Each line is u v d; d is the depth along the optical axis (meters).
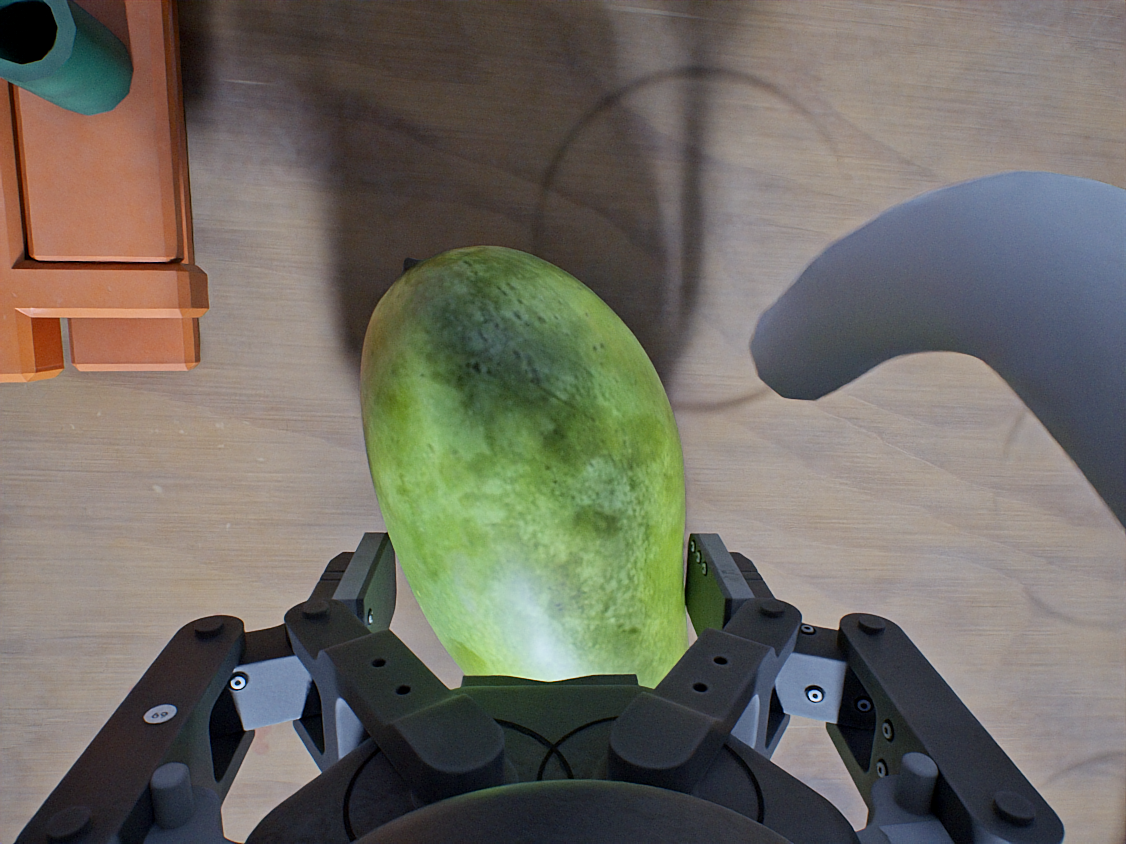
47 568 0.207
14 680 0.210
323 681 0.132
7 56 0.140
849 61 0.216
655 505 0.176
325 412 0.211
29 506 0.204
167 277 0.165
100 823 0.099
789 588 0.237
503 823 0.069
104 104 0.155
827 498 0.234
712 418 0.226
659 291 0.218
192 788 0.115
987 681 0.251
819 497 0.234
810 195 0.220
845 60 0.216
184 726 0.118
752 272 0.221
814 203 0.220
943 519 0.240
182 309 0.167
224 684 0.135
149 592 0.212
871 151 0.220
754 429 0.228
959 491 0.240
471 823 0.069
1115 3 0.223
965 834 0.105
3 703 0.211
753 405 0.227
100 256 0.163
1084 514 0.247
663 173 0.213
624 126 0.210
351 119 0.201
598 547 0.168
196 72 0.195
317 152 0.201
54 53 0.135
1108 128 0.229
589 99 0.208
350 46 0.198
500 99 0.205
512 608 0.169
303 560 0.216
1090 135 0.228
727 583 0.169
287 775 0.225
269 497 0.212
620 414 0.167
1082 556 0.249
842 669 0.148
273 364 0.207
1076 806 0.263
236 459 0.210
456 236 0.209
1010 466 0.241
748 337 0.223
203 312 0.179
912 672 0.136
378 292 0.208
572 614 0.171
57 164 0.159
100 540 0.208
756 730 0.134
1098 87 0.226
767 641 0.145
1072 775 0.261
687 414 0.224
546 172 0.209
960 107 0.222
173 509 0.209
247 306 0.204
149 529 0.209
